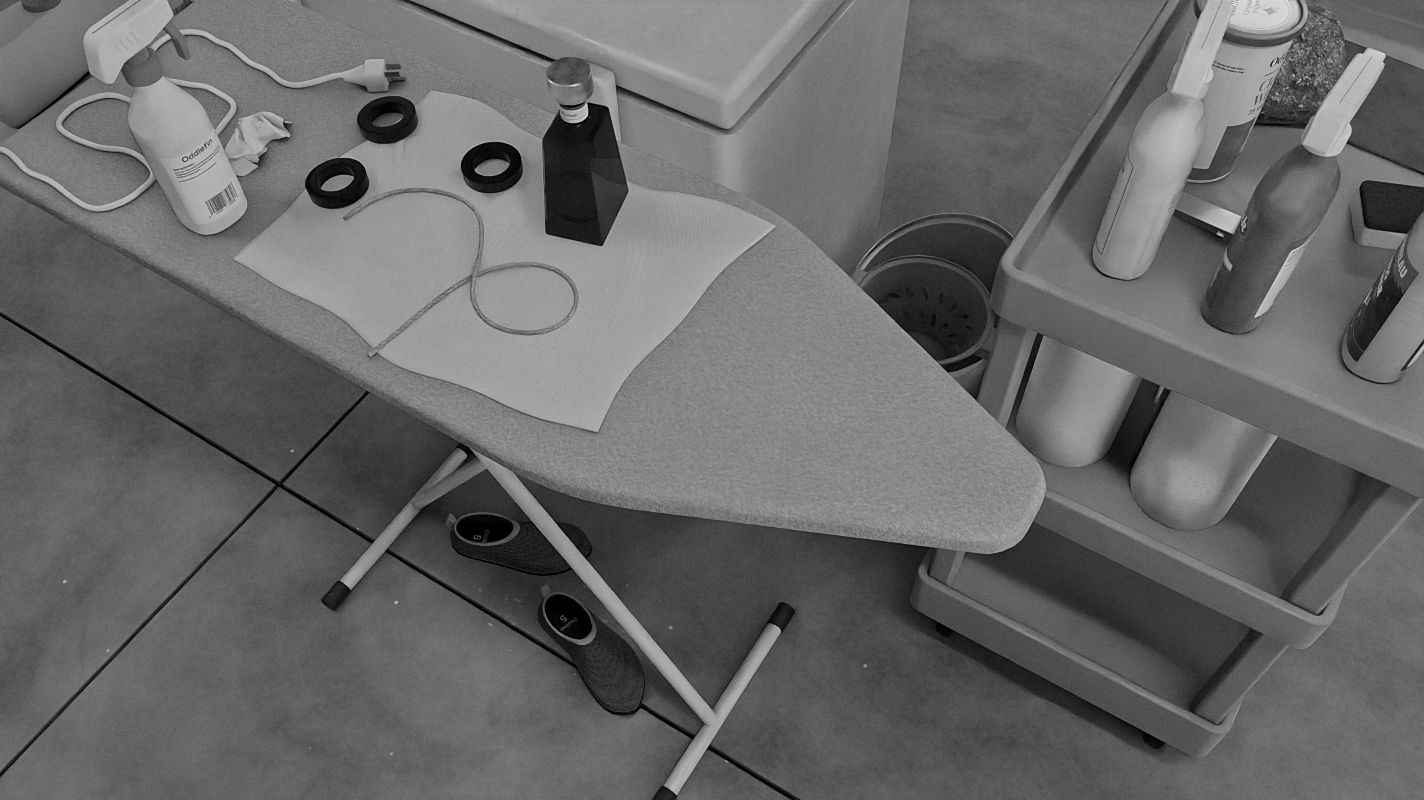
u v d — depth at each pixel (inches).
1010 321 48.29
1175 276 47.40
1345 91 37.87
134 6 40.36
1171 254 48.07
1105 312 44.42
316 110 50.89
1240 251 42.73
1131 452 57.57
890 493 39.28
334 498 80.29
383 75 50.77
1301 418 42.68
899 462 39.96
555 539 61.68
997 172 96.38
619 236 46.19
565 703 71.59
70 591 76.78
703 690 71.83
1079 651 65.56
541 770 69.29
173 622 75.33
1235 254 43.01
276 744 70.60
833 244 75.06
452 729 70.85
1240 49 44.78
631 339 43.24
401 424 83.64
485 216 47.00
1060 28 106.57
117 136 50.27
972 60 104.38
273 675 73.10
